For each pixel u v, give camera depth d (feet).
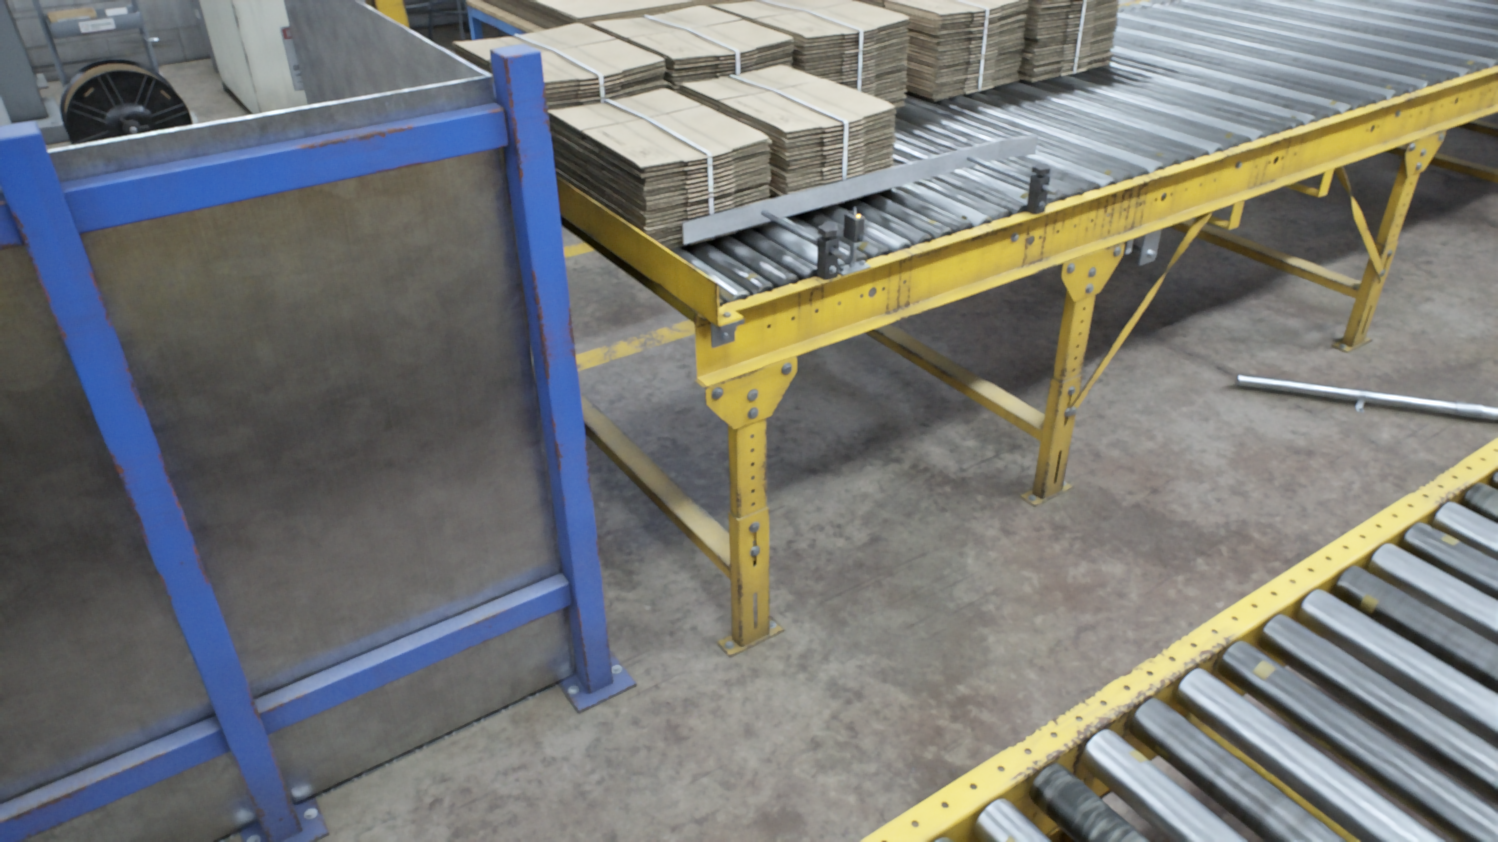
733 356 6.705
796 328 6.906
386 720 6.825
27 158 4.245
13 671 5.329
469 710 7.193
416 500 6.216
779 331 6.833
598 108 7.742
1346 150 9.860
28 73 17.700
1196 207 8.878
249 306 5.185
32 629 5.289
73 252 4.482
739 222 7.100
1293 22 12.365
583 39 8.776
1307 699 3.766
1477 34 11.832
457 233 5.623
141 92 14.242
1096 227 8.232
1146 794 3.459
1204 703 3.794
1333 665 3.912
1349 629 4.083
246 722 6.002
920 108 9.645
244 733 6.027
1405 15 12.571
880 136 7.680
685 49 8.492
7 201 4.276
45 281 4.472
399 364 5.771
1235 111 9.497
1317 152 9.585
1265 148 9.076
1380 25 12.143
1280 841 3.351
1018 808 3.598
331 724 6.592
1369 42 11.560
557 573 7.090
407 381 5.843
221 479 5.494
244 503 5.624
